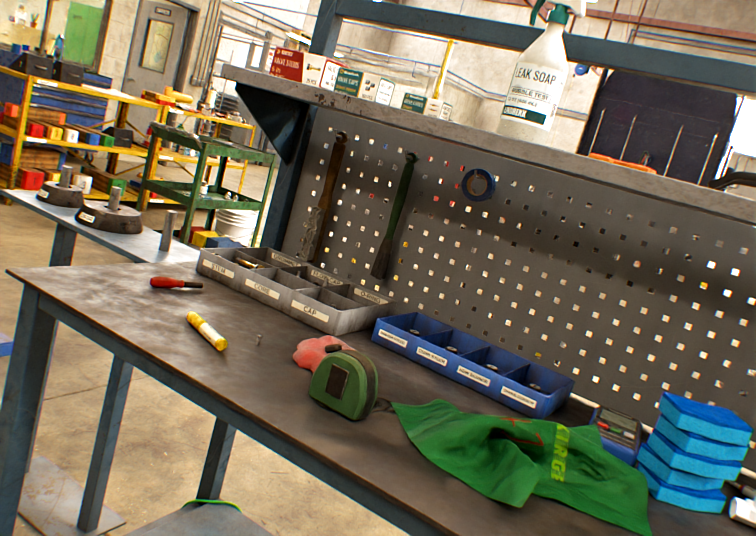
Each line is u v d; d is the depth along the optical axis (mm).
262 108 1420
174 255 1616
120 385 1703
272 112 1450
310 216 1489
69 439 2190
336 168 1478
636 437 1030
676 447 887
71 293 1053
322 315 1206
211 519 1634
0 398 2316
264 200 4705
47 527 1757
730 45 17380
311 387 911
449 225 1386
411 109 1215
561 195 1269
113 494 1977
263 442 859
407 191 1405
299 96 1225
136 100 5477
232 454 2376
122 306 1059
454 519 715
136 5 7930
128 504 1951
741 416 1124
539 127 1098
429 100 1199
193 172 9260
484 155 1345
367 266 6258
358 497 788
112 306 1047
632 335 1209
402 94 18511
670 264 1175
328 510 2202
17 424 1137
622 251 1215
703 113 11738
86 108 7180
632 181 938
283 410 857
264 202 4713
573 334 1262
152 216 5808
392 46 22508
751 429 878
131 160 8745
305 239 1500
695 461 881
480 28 1316
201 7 8736
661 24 18127
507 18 20485
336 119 1522
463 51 21226
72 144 5113
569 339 1266
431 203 1406
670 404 908
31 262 3778
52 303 1074
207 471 1698
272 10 17451
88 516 1763
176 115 8958
